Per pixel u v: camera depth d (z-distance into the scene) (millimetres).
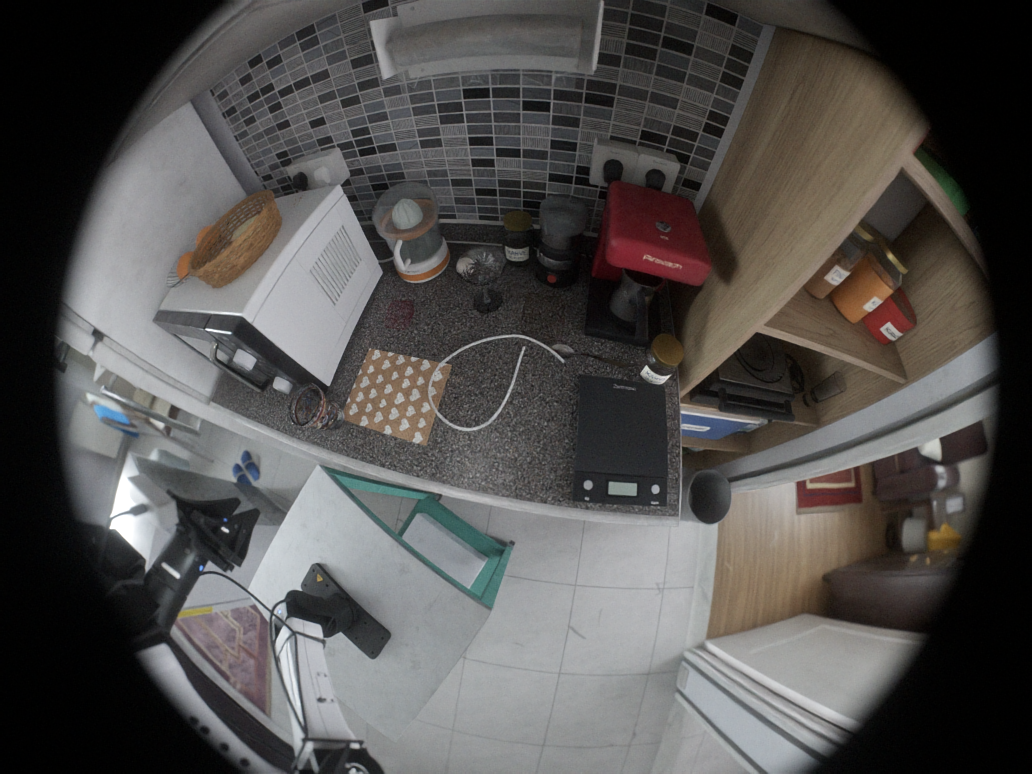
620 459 456
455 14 241
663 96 327
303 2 106
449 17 245
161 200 263
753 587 1032
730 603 1013
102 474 819
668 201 411
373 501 1253
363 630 345
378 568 404
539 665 946
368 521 438
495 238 681
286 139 422
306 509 437
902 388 324
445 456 481
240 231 346
